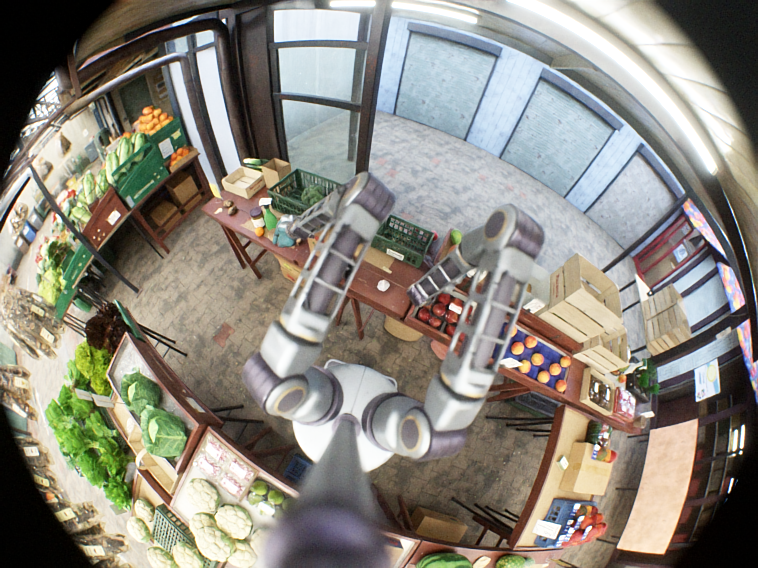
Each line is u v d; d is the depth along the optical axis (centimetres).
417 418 45.9
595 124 241.6
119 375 70.1
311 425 58.1
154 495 51.3
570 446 92.3
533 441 170.5
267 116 121.2
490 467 157.3
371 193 46.5
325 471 11.9
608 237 377.5
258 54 81.8
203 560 36.0
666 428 111.0
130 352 77.5
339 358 188.1
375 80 82.9
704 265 145.2
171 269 197.0
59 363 90.9
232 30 62.3
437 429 42.1
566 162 337.8
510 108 320.6
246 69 92.5
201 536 36.7
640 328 267.4
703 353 119.2
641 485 97.5
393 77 365.7
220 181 197.2
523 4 22.9
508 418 153.2
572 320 100.8
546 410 175.1
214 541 37.5
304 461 136.2
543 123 306.3
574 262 95.7
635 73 18.6
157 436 50.8
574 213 378.9
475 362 42.3
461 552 61.6
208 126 145.2
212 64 88.8
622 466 149.9
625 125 200.0
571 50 35.0
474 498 142.6
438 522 115.7
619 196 307.7
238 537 47.9
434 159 357.3
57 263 64.3
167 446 53.5
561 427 95.3
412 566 57.2
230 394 157.3
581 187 357.4
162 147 145.6
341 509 6.4
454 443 43.1
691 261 182.3
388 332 205.1
